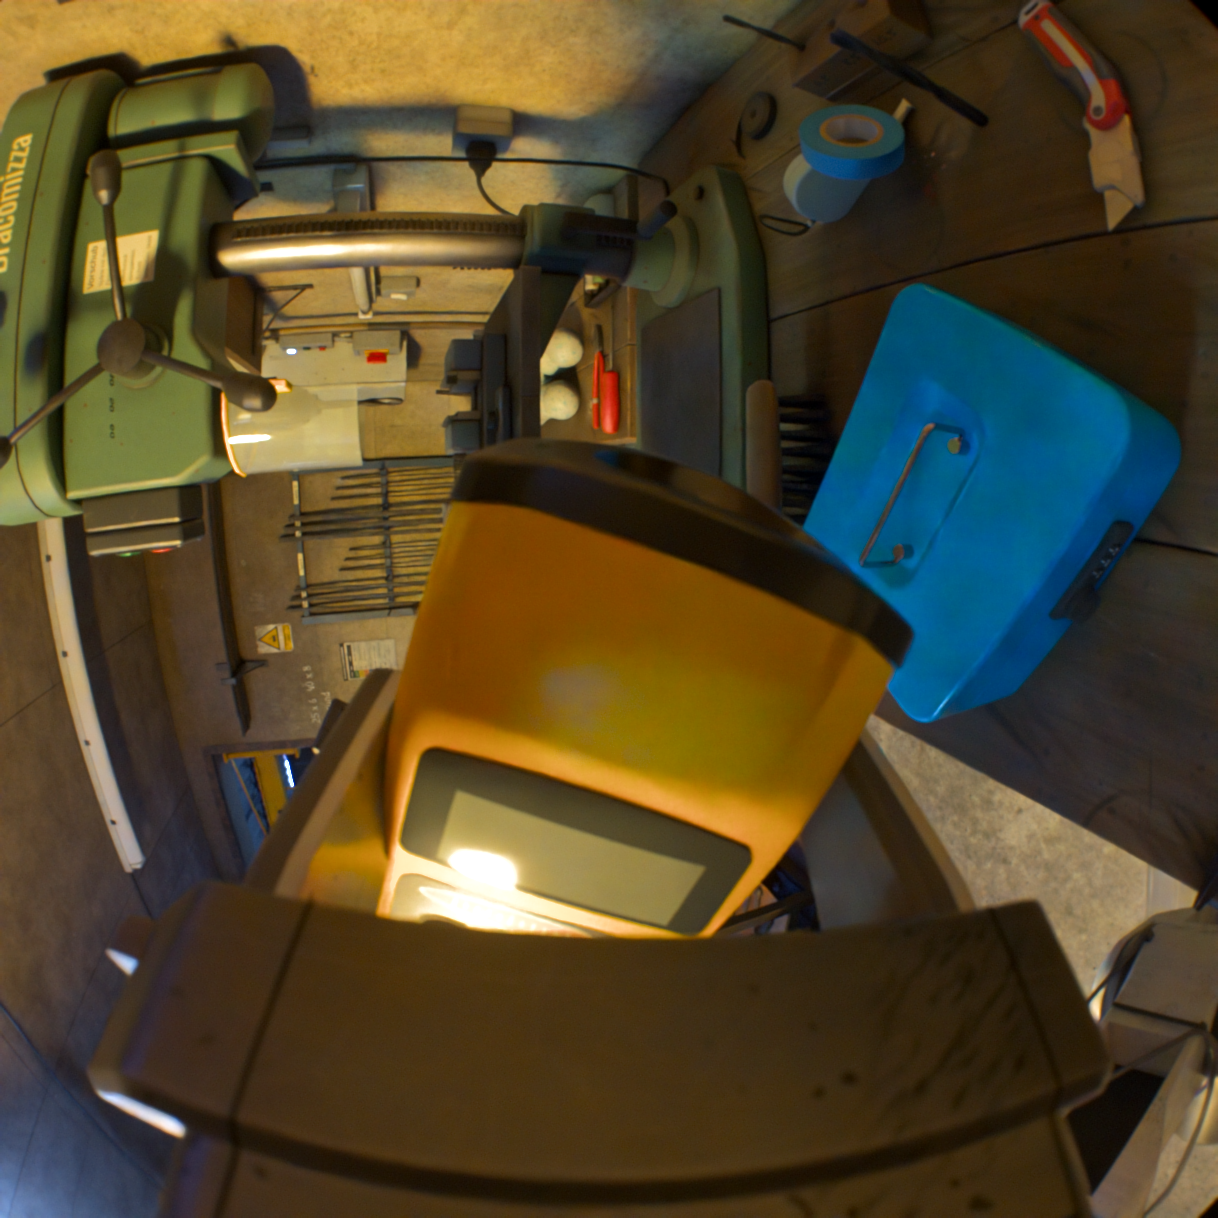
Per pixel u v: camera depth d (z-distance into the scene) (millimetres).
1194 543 184
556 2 366
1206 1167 364
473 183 770
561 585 70
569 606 70
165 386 396
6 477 337
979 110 226
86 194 314
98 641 1901
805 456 453
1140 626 217
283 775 4256
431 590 78
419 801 88
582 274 530
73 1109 900
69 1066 989
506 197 831
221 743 2752
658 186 657
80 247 328
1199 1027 219
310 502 2667
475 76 486
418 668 81
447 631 79
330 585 2792
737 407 508
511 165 720
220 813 2817
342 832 73
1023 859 1036
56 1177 655
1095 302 210
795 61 316
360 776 81
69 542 1688
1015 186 231
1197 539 182
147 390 391
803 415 430
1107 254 193
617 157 703
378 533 2742
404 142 619
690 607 65
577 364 1048
